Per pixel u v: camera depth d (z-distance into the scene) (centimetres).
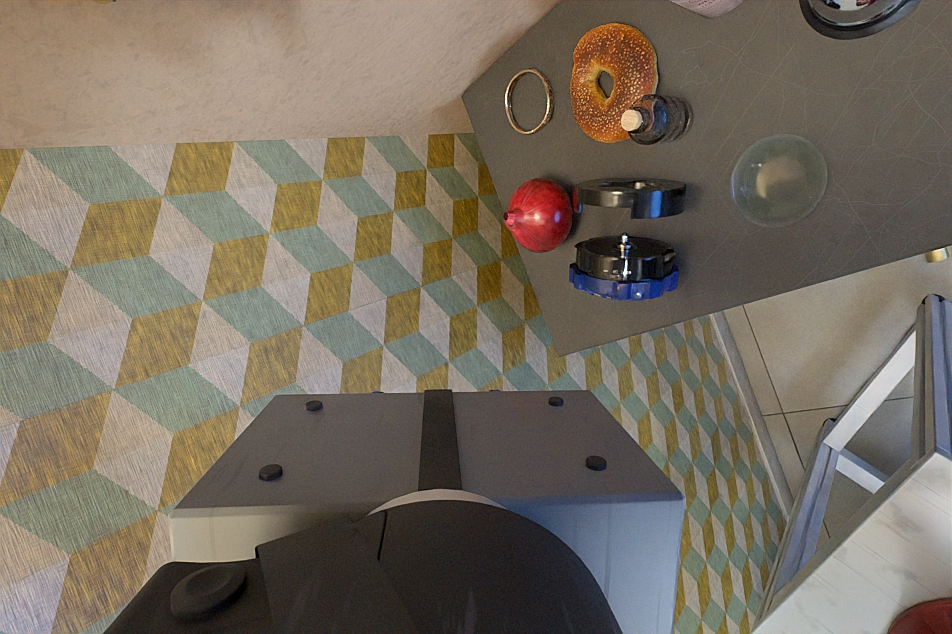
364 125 61.4
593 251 47.4
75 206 41.4
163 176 46.7
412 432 16.3
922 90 35.7
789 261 43.9
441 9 45.5
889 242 39.0
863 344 112.5
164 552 39.6
